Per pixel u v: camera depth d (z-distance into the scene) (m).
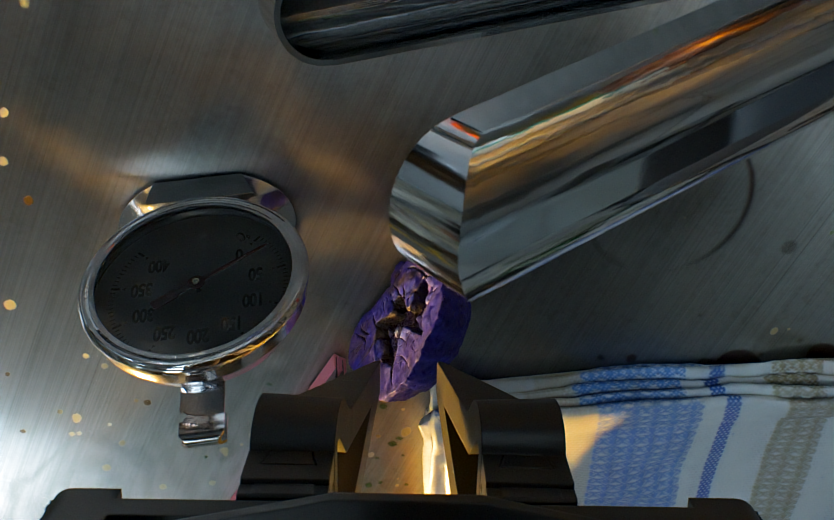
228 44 0.294
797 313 0.379
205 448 0.380
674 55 0.126
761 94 0.132
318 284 0.345
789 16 0.137
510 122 0.113
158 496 0.391
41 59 0.290
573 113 0.116
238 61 0.297
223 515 0.175
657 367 0.377
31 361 0.348
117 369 0.354
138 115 0.303
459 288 0.110
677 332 0.377
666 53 0.126
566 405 0.367
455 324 0.312
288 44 0.183
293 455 0.211
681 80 0.124
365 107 0.310
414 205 0.111
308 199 0.326
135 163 0.311
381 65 0.303
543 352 0.374
